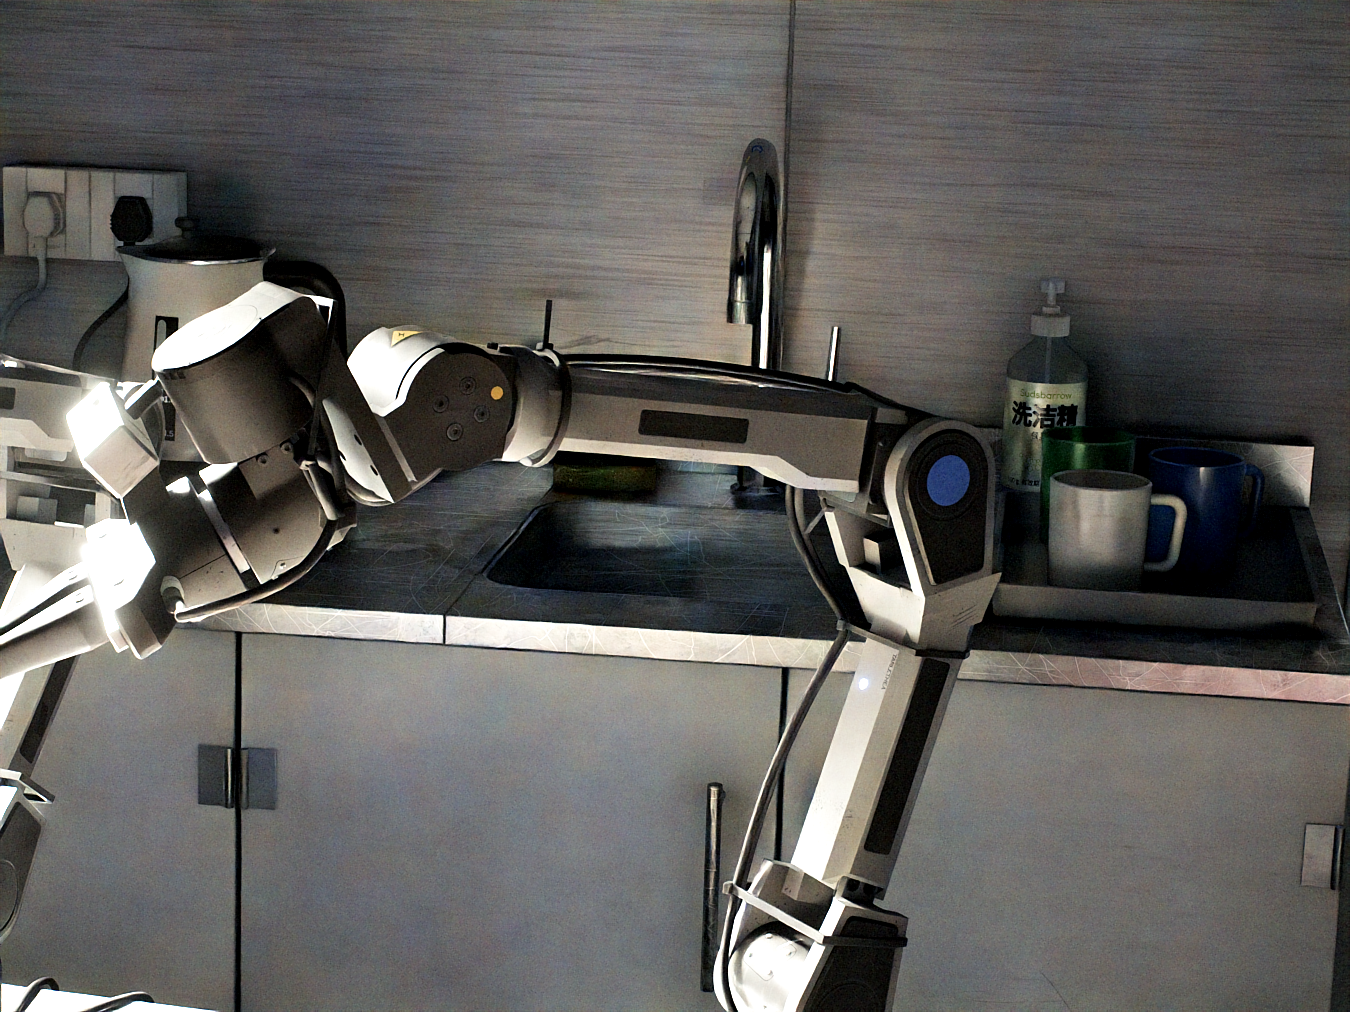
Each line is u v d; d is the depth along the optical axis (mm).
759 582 2797
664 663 2393
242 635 2434
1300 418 2876
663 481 2899
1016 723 2365
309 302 1382
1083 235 2867
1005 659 2335
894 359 2915
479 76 2911
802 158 2886
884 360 2916
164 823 2477
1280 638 2397
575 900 2444
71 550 1814
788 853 2412
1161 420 2893
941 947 2411
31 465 1829
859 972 1590
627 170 2911
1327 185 2827
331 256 2967
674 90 2889
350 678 2430
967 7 2837
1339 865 2347
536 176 2924
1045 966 2403
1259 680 2312
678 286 2928
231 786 2455
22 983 2524
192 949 2497
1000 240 2878
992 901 2398
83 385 1794
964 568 1570
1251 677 2313
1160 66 2825
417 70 2918
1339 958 2972
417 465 1413
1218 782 2354
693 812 2415
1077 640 2371
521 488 2848
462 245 2948
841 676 2376
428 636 2393
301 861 2468
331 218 2959
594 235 2928
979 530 1569
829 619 2410
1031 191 2864
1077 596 2413
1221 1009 2391
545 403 1448
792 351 2926
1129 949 2391
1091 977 2400
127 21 2945
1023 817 2380
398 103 2927
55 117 2975
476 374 1418
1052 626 2411
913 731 1598
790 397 1527
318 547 1371
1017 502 2759
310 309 1383
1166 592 2524
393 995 2482
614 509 2801
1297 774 2344
